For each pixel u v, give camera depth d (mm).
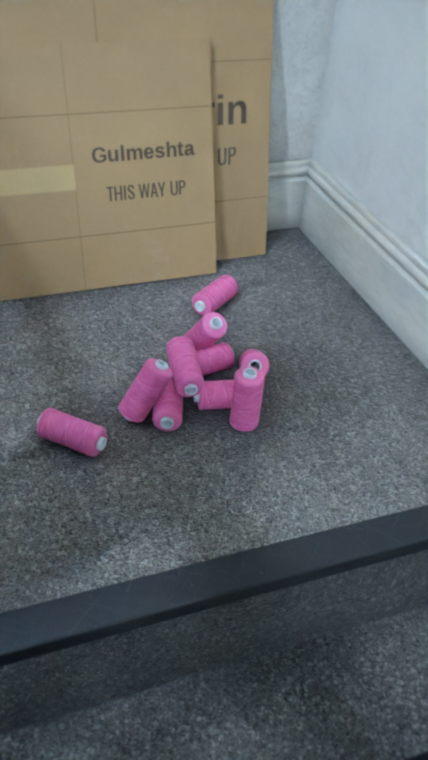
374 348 1285
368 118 1322
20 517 953
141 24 1243
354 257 1407
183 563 914
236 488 1014
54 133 1247
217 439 1086
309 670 1036
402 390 1201
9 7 1168
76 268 1341
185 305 1349
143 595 872
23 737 942
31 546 919
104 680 950
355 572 1000
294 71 1409
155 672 980
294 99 1444
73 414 1107
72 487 997
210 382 1120
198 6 1262
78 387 1155
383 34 1242
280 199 1548
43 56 1200
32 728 951
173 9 1250
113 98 1259
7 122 1217
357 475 1048
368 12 1271
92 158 1282
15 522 946
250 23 1303
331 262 1493
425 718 995
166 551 926
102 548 923
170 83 1283
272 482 1027
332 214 1458
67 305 1325
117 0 1216
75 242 1324
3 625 831
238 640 1003
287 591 971
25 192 1265
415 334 1262
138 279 1389
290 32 1362
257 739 958
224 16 1283
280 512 987
